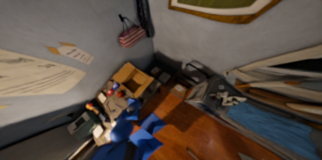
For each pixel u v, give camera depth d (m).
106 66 0.810
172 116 1.572
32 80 0.412
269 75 0.557
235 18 0.368
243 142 1.284
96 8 0.392
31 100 0.468
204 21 0.457
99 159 0.224
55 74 0.434
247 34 0.401
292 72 0.525
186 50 0.966
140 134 0.701
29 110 0.499
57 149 0.600
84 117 0.676
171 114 1.588
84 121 0.661
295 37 0.378
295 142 0.668
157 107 1.654
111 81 0.934
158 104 1.675
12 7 0.312
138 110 0.618
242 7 0.349
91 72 0.654
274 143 0.659
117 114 0.816
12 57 0.354
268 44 0.407
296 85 0.453
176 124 1.503
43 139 0.617
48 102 0.516
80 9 0.365
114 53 0.790
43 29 0.344
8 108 0.454
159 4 0.522
